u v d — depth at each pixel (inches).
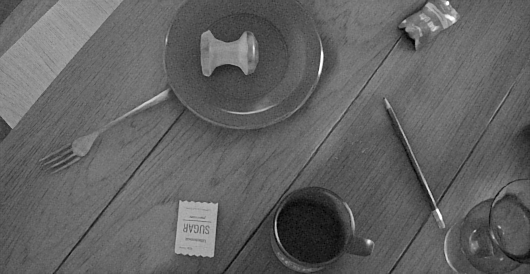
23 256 34.84
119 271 34.93
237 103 37.07
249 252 35.50
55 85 37.16
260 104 36.99
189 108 36.35
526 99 38.31
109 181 36.04
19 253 34.86
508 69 38.70
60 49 49.87
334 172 36.73
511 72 38.67
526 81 38.59
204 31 38.08
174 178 36.25
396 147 37.23
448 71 38.46
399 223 36.23
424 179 36.68
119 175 36.14
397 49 38.62
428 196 36.38
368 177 36.76
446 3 39.36
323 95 37.75
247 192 36.26
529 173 37.25
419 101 37.94
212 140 36.84
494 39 39.11
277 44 38.10
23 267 34.70
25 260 34.80
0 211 35.34
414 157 36.94
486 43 39.02
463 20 39.30
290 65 37.79
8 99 48.76
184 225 35.50
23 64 49.46
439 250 35.98
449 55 38.71
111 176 36.11
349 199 36.42
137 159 36.39
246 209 36.04
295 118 37.36
